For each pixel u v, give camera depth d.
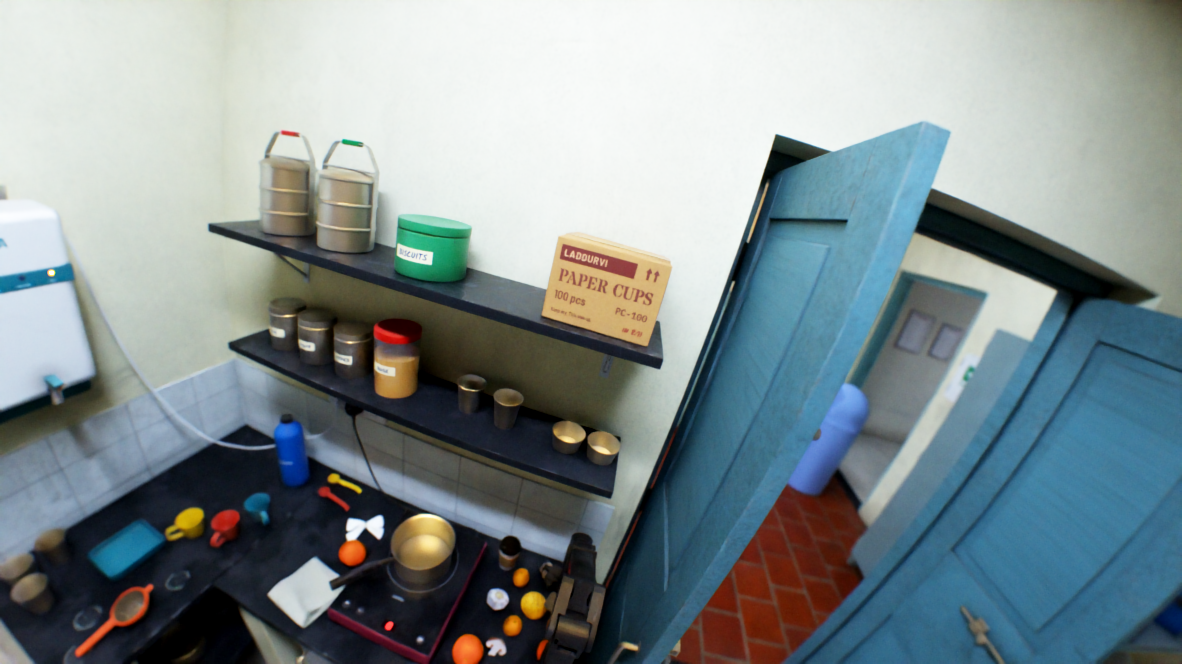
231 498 0.919
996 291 2.045
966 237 0.711
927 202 0.708
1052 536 0.613
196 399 0.987
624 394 0.860
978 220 0.674
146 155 0.691
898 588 0.986
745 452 0.514
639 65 0.644
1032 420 0.745
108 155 0.609
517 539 0.998
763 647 1.616
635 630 0.727
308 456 1.169
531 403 0.918
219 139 0.863
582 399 0.886
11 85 0.394
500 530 1.076
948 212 0.705
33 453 0.552
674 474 0.887
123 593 0.558
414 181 0.799
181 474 0.919
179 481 0.895
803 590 1.991
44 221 0.444
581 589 0.609
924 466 1.882
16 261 0.413
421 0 0.670
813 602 1.914
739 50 0.602
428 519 0.952
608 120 0.686
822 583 2.058
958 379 2.109
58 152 0.510
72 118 0.515
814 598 1.942
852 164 0.416
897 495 2.013
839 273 0.394
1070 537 0.573
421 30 0.691
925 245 2.848
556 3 0.633
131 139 0.646
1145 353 0.512
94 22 0.486
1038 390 0.748
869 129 0.596
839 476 3.302
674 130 0.669
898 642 0.909
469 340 0.897
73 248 0.570
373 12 0.693
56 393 0.491
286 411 1.122
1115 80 0.444
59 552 0.551
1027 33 0.470
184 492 0.872
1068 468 0.626
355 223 0.706
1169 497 0.413
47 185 0.508
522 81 0.691
